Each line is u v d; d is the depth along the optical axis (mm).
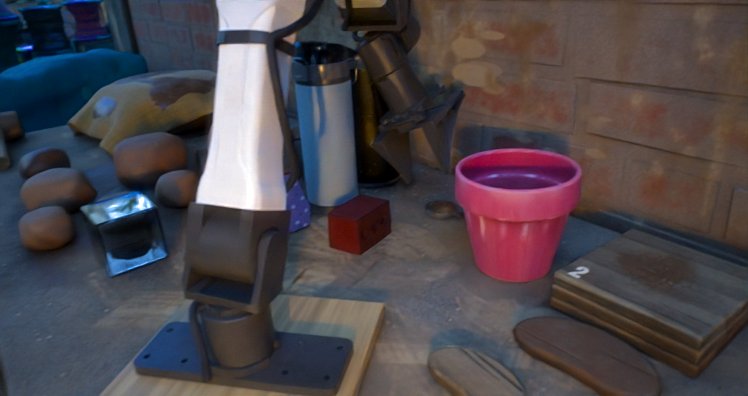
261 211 460
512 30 804
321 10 1184
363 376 509
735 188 621
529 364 509
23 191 882
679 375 484
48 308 650
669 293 527
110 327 607
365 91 865
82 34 3571
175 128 1240
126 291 674
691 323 483
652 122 675
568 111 767
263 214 463
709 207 651
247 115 457
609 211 763
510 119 855
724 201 637
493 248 617
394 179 942
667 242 616
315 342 522
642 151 700
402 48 746
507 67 833
